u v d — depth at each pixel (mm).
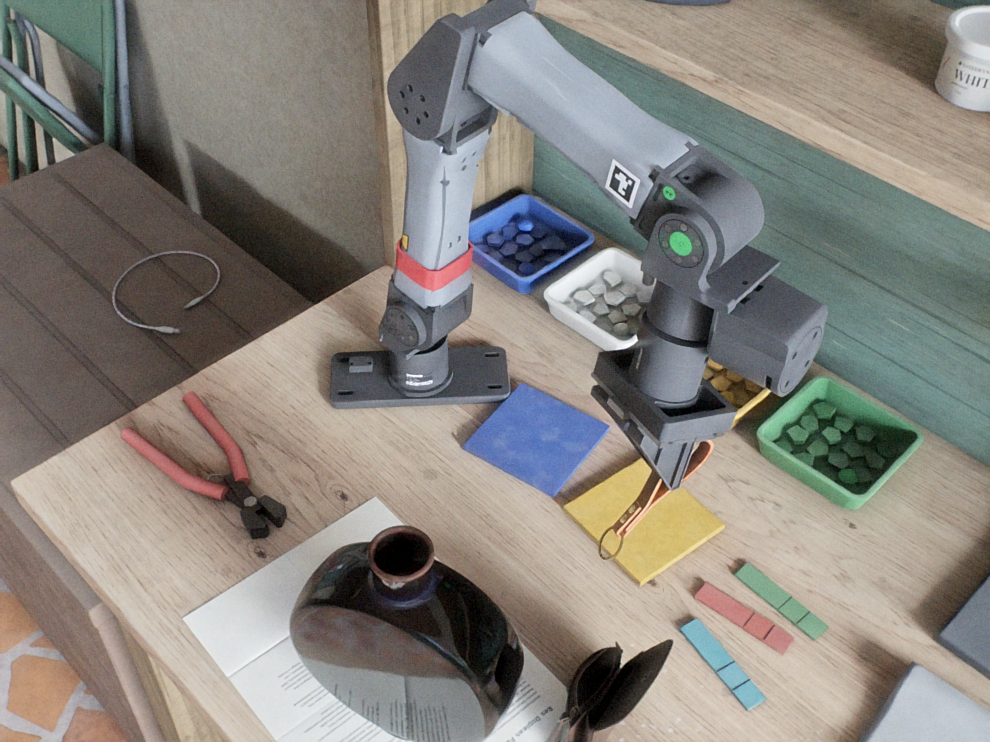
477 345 1232
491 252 1342
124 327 1746
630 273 1300
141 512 1064
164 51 2056
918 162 754
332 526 1053
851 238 1100
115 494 1079
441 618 776
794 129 805
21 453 1560
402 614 772
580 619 985
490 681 789
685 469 944
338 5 1577
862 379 1181
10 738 1856
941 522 1066
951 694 917
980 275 1015
